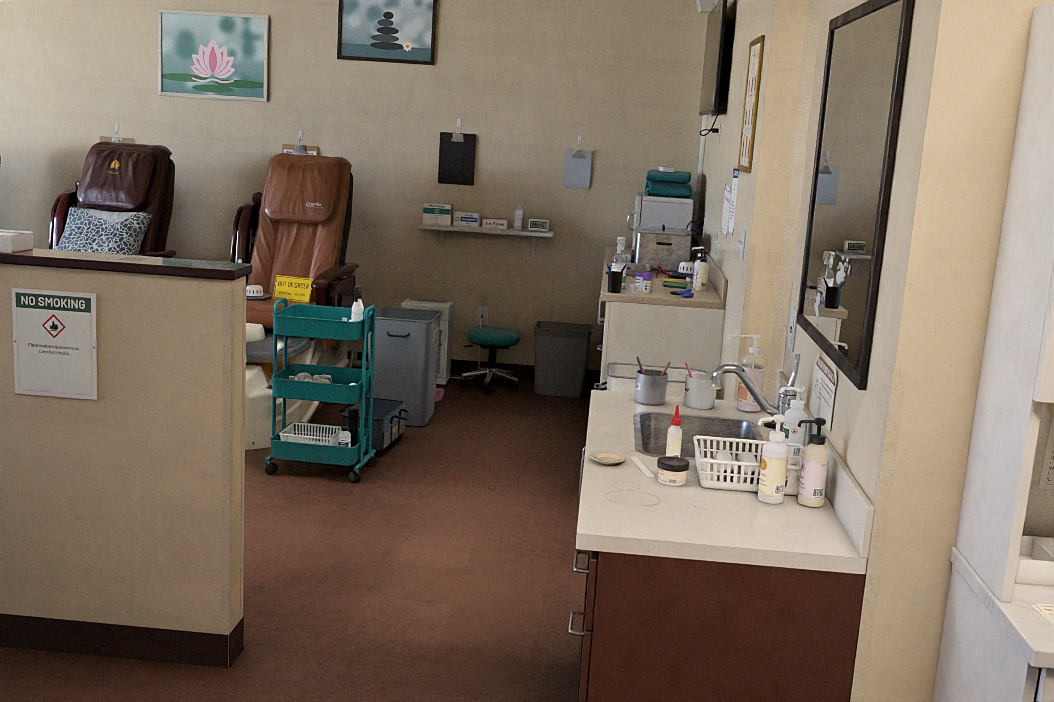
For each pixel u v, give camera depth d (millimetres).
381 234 6982
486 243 6941
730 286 4725
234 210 7026
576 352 6651
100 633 3253
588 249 6898
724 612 2109
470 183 6862
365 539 4282
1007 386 1842
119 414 3120
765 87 4070
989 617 1844
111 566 3213
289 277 5970
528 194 6861
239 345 3128
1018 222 1848
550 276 6950
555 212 6869
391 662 3333
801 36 4015
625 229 6856
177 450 3127
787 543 2117
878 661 2104
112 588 3227
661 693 2152
